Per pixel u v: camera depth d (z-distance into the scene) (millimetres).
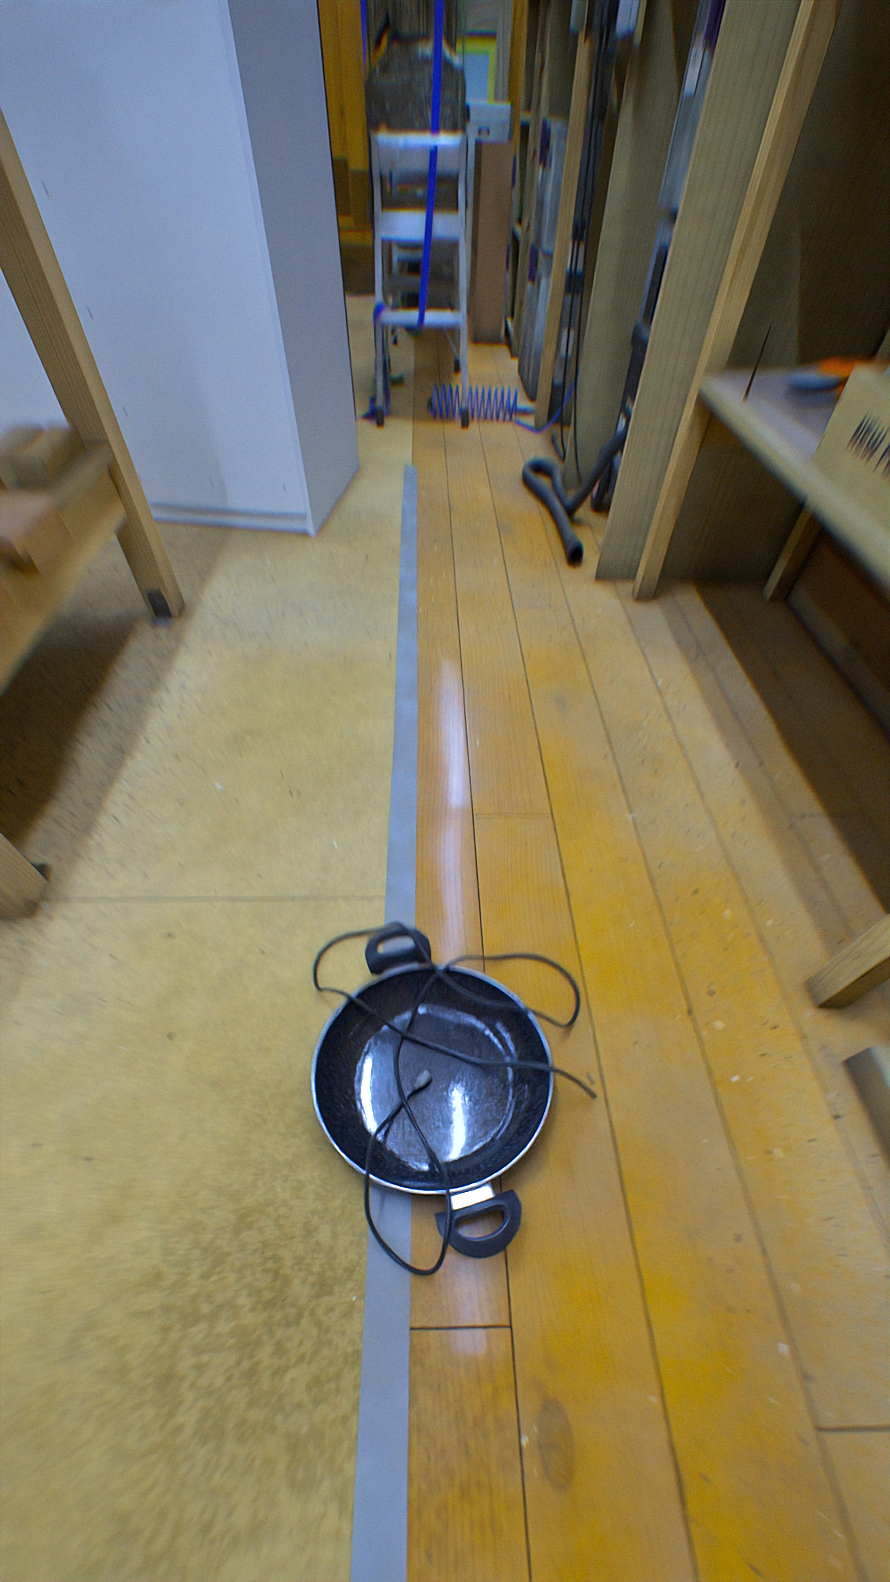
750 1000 625
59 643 1018
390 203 1771
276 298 986
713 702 946
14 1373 431
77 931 663
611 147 1343
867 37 670
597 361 1272
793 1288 471
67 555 774
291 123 960
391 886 709
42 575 665
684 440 922
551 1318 456
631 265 1152
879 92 701
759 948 665
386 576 1187
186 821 769
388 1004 595
